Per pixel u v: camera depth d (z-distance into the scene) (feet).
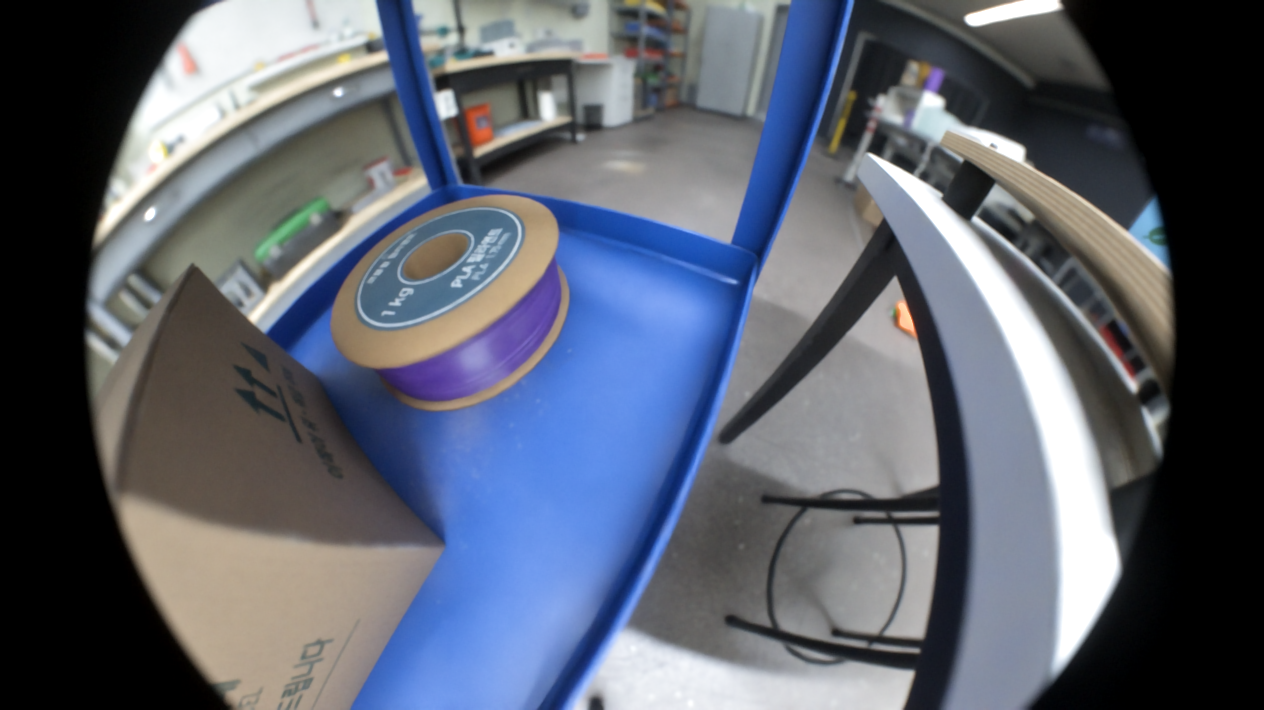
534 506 0.464
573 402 0.603
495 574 0.376
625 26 7.609
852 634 0.901
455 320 0.457
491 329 0.504
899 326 2.901
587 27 6.260
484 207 0.722
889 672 0.706
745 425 1.684
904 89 2.593
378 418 0.535
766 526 1.643
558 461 0.522
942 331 0.226
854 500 0.971
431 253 0.647
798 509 1.698
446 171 1.048
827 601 1.229
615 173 5.170
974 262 0.213
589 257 0.910
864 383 2.367
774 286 3.190
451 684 0.219
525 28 4.664
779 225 0.574
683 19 9.157
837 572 1.353
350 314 0.463
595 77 6.696
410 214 0.996
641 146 6.554
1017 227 3.161
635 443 0.552
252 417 0.183
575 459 0.527
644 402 0.608
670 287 0.831
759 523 1.661
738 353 2.572
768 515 1.692
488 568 0.381
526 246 0.591
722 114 11.815
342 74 1.437
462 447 0.522
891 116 3.262
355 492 0.304
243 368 0.222
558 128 5.781
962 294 0.199
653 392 0.623
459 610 0.320
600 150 6.243
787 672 0.937
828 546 1.491
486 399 0.589
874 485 1.735
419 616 0.293
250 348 0.280
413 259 0.599
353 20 1.588
